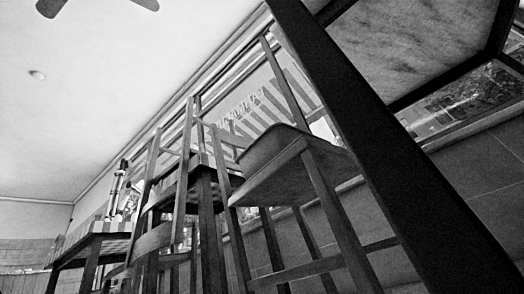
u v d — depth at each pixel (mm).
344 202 1159
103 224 1316
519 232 749
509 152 833
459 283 77
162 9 2147
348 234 359
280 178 589
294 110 1655
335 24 575
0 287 2140
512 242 752
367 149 112
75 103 2778
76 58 2329
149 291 927
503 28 696
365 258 345
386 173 103
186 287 1708
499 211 797
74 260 1730
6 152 3164
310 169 454
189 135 1036
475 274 75
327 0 516
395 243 603
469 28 715
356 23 589
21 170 3561
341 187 1130
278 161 536
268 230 1151
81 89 2639
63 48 2219
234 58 2559
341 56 144
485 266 74
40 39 2103
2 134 2890
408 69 812
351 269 341
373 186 105
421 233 88
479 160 878
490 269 73
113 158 3903
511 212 778
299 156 502
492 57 806
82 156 3650
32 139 3088
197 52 2620
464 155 913
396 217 95
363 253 350
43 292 2418
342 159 589
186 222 1412
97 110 2952
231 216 674
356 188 1144
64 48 2221
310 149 472
